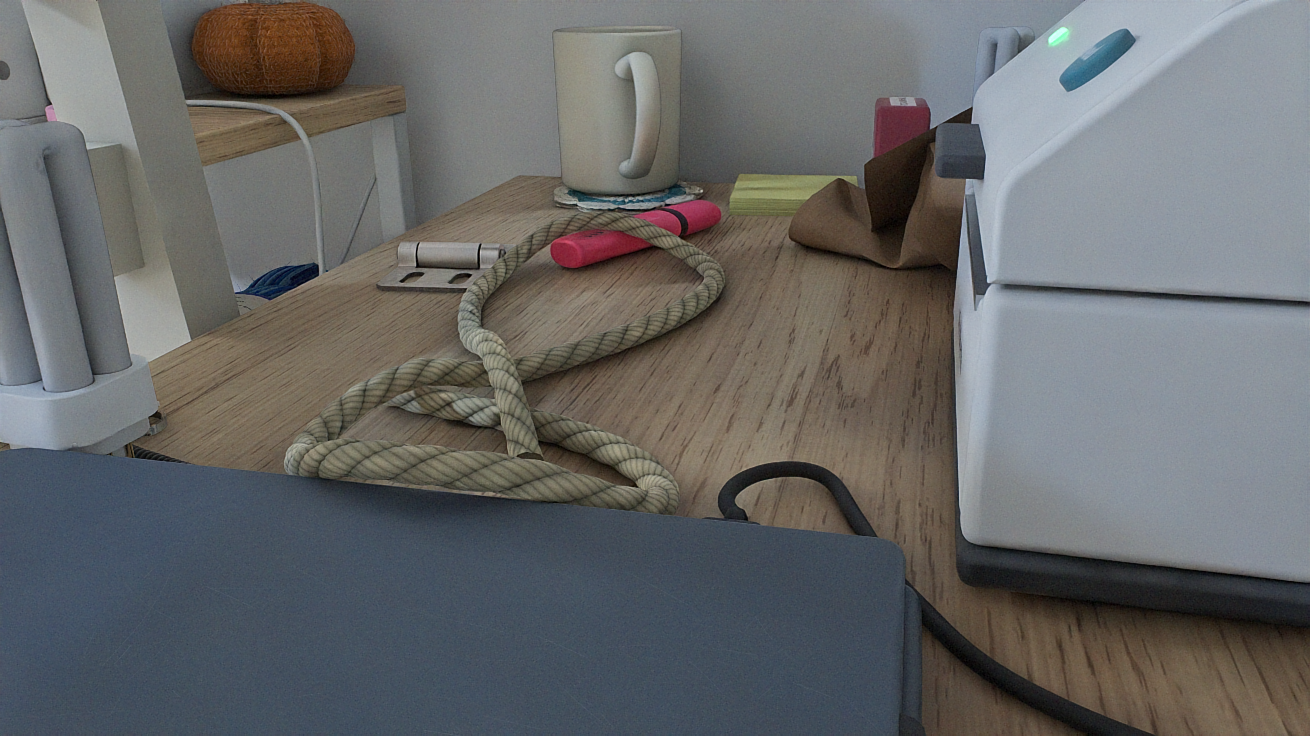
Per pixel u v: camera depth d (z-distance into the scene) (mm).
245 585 203
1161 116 195
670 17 702
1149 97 194
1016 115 255
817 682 174
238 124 568
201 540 220
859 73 685
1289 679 214
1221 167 195
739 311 445
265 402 357
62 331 265
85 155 266
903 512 281
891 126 588
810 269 504
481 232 582
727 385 367
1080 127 199
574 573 206
